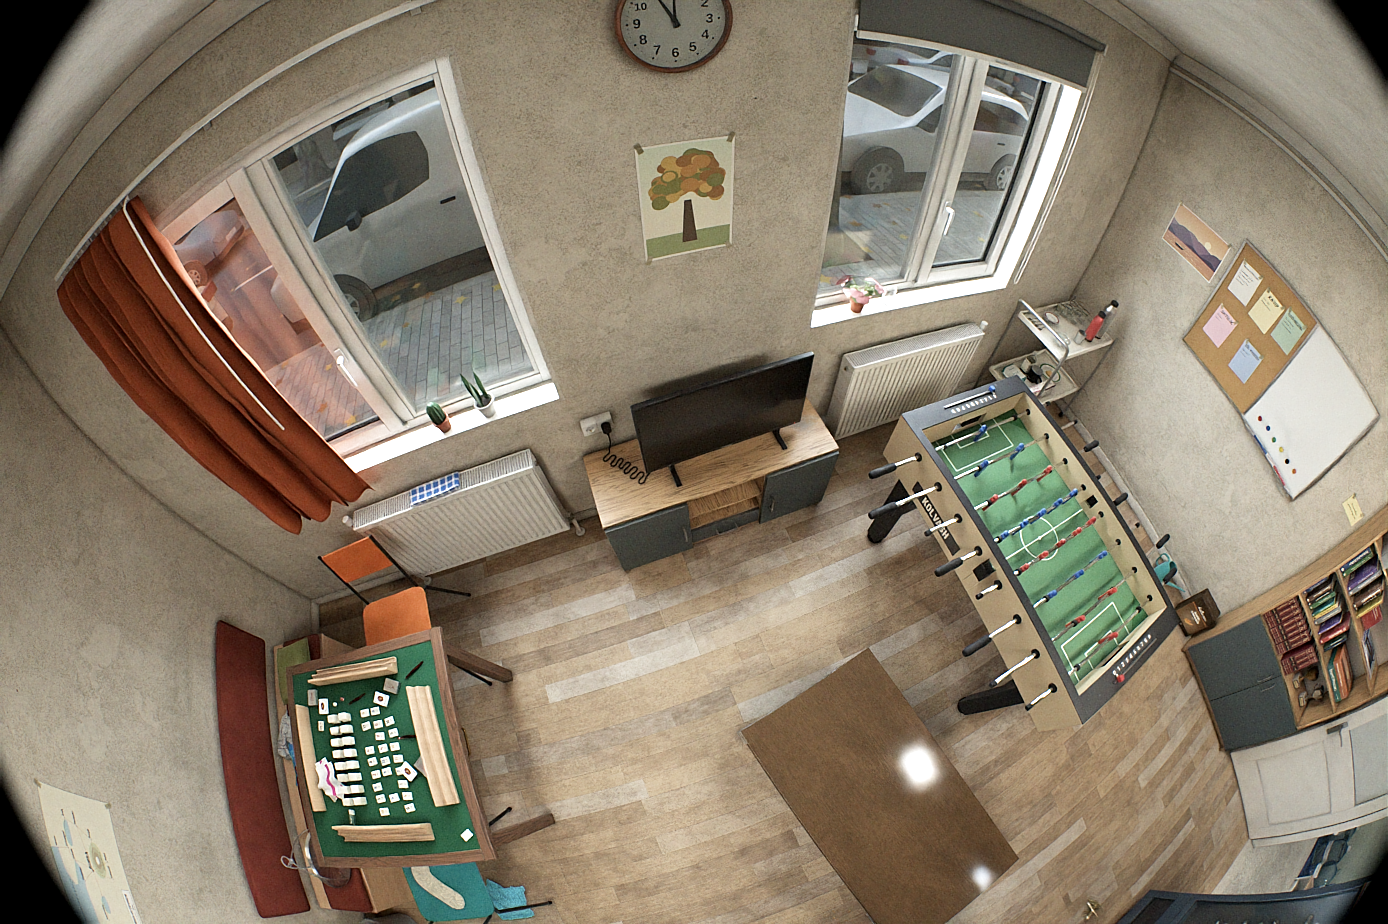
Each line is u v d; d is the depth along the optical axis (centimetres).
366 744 123.8
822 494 246.4
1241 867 85.8
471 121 88.2
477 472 186.7
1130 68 107.9
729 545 248.8
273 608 180.5
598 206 123.4
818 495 245.4
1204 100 96.3
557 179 111.6
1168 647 196.2
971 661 209.3
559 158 106.7
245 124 54.5
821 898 151.0
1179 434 201.5
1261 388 134.3
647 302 159.7
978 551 158.1
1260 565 147.9
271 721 143.6
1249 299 126.7
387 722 128.9
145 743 61.3
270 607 178.2
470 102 83.9
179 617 108.8
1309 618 96.3
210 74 37.0
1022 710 192.1
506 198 110.0
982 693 180.8
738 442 209.0
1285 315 106.1
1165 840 128.0
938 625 221.1
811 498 245.1
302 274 104.2
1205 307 157.7
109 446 80.2
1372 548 57.8
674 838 170.0
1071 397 286.2
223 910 47.5
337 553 159.3
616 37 82.6
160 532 110.0
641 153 114.0
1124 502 254.4
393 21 57.3
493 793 177.3
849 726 159.1
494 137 94.4
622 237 135.1
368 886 112.2
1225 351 153.2
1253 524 152.8
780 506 238.2
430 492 179.8
